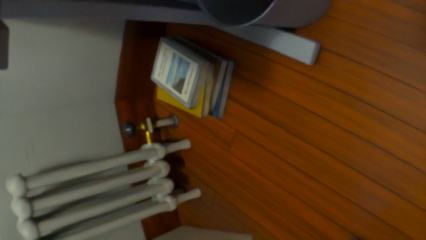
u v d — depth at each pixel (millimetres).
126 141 1179
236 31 910
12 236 831
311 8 685
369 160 735
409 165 665
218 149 1081
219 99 1002
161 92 1092
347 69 744
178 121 1198
